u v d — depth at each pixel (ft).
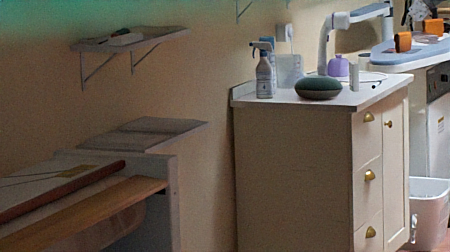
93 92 14.323
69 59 13.825
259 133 17.633
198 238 17.010
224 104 17.590
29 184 11.851
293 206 17.624
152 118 15.205
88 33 14.168
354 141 17.198
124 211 12.175
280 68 19.311
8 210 10.945
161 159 12.606
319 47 19.424
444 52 21.011
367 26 23.191
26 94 13.087
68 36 13.785
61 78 13.692
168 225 12.706
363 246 17.754
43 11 13.312
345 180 17.243
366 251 17.888
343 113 17.081
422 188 21.226
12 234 10.717
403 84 18.903
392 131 18.872
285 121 17.443
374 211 18.148
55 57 13.564
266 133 17.590
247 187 17.857
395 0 24.702
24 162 13.108
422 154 21.511
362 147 17.524
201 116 16.931
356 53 22.686
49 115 13.505
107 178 12.500
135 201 12.012
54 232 10.837
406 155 19.505
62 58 13.693
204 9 16.874
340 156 17.210
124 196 11.978
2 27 12.644
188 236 16.727
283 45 19.489
